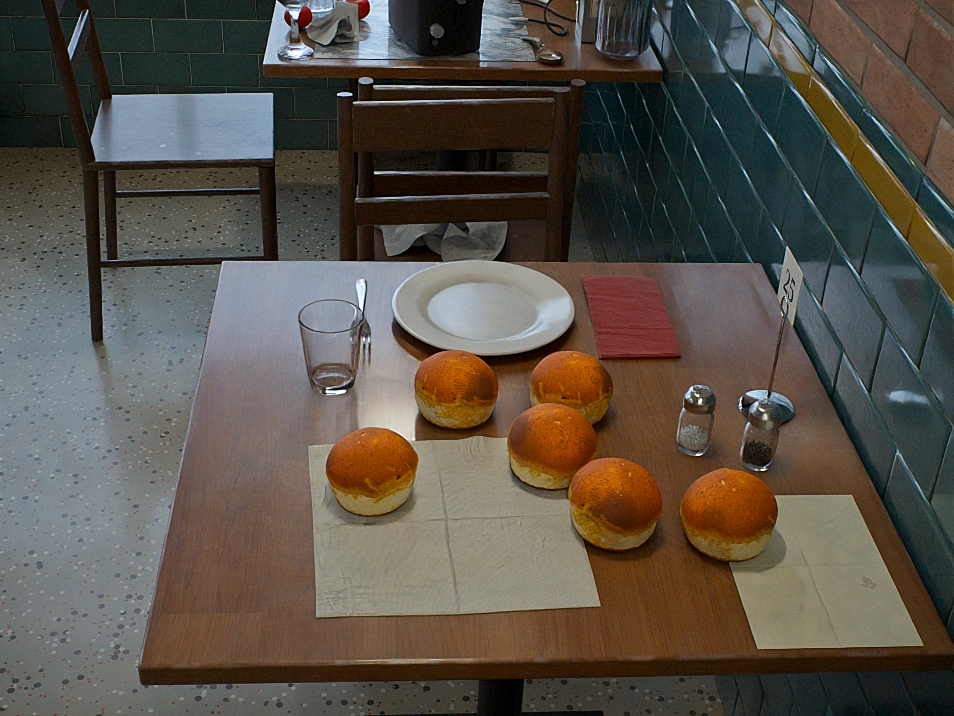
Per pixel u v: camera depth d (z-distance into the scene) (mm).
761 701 1975
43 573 2416
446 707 2182
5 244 3468
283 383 1636
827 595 1348
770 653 1277
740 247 2088
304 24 2726
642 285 1863
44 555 2457
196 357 3045
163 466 2697
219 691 2192
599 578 1357
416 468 1428
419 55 2636
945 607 1331
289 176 3885
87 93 3902
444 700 2195
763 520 1359
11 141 3970
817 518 1452
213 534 1392
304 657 1248
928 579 1373
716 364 1712
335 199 3767
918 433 1397
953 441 1312
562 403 1548
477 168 3982
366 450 1403
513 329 1746
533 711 2182
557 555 1384
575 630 1293
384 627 1286
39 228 3551
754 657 1274
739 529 1353
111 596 2372
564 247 2442
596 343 1739
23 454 2713
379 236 2599
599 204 3425
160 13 3784
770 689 1929
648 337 1747
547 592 1336
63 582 2398
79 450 2731
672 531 1425
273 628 1279
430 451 1528
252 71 3896
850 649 1285
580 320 1792
